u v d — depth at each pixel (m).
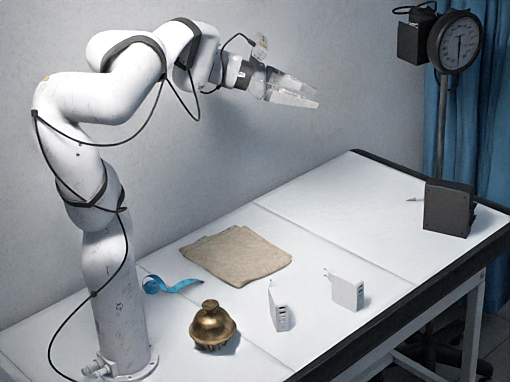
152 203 1.993
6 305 1.806
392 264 1.914
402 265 1.908
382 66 2.422
